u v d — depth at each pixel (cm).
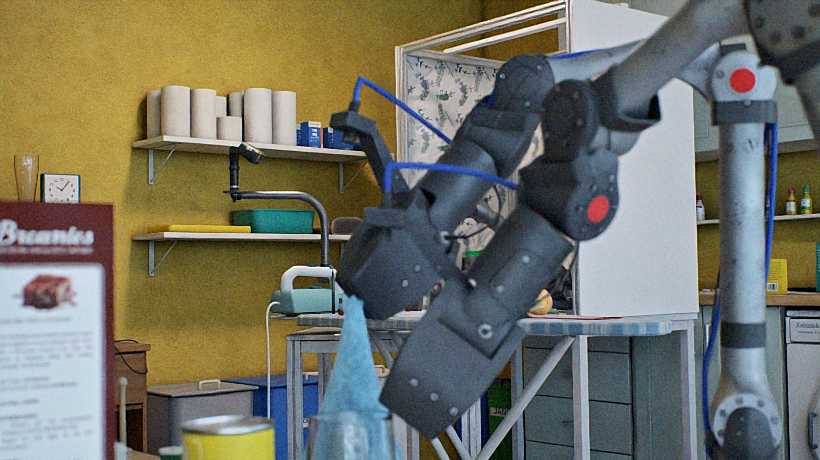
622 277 340.8
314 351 311.4
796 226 412.2
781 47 74.0
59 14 397.4
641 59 86.2
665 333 226.8
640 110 89.8
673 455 382.5
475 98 426.0
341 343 107.0
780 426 105.3
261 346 449.1
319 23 476.3
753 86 108.3
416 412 91.9
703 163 444.3
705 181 443.5
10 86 384.2
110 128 408.8
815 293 355.0
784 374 352.3
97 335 74.9
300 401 311.1
